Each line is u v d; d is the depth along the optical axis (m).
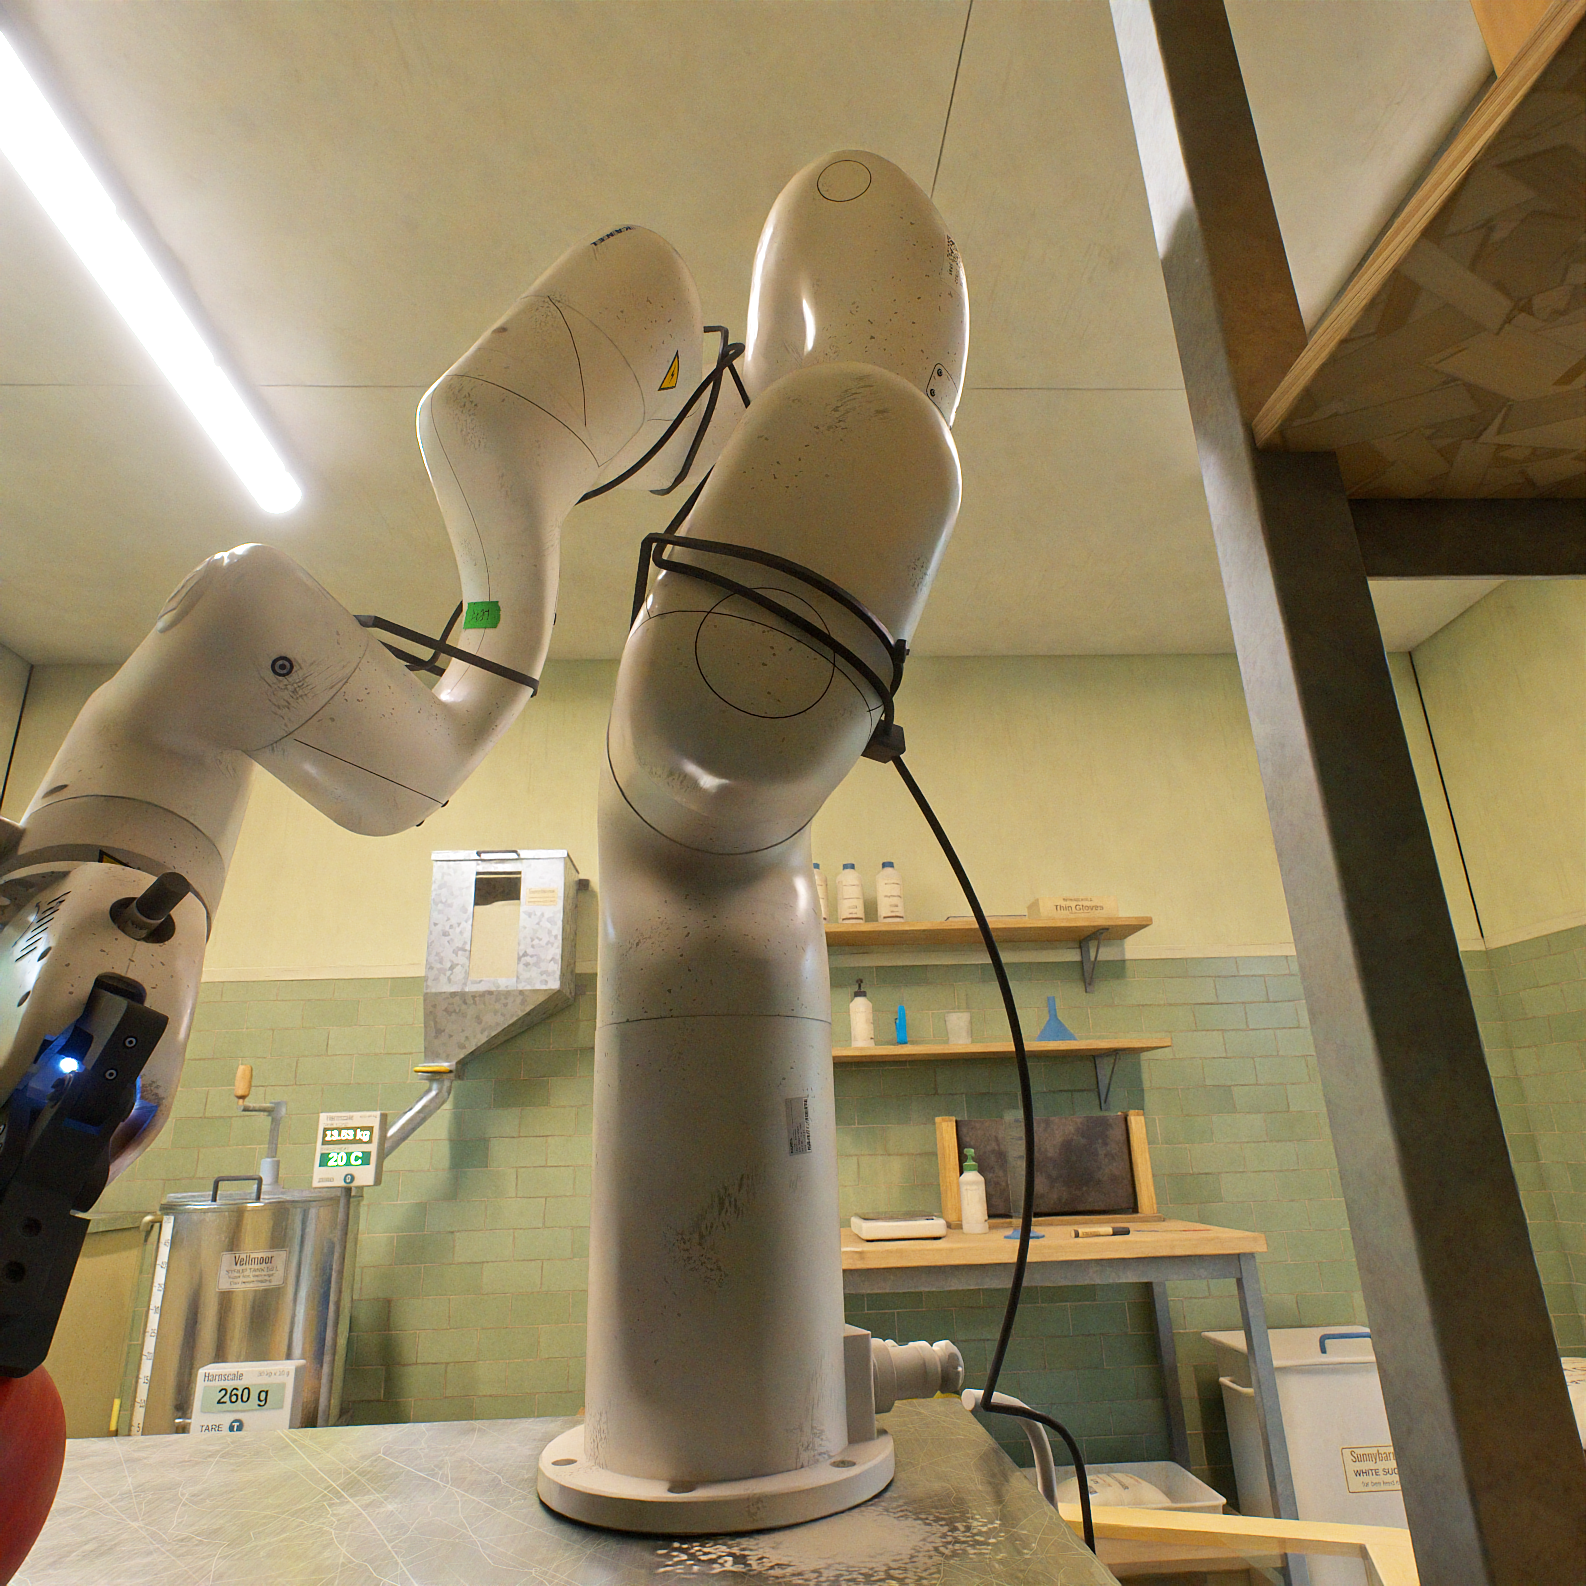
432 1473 0.382
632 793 0.396
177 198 1.627
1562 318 0.335
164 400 2.055
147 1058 0.290
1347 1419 2.219
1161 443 2.284
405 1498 0.355
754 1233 0.353
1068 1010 2.906
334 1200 2.223
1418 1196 0.308
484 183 1.619
